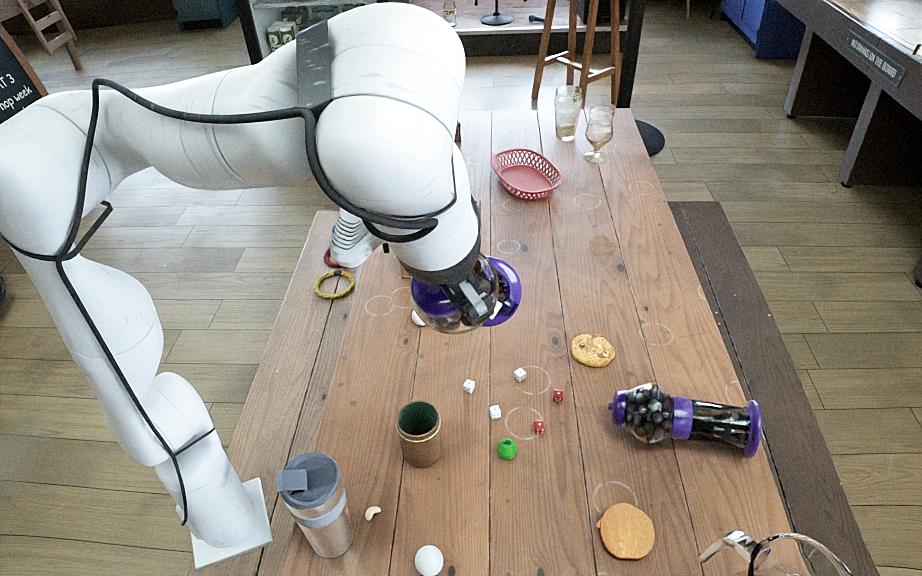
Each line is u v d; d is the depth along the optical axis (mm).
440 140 282
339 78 280
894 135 2697
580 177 1711
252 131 310
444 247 417
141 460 722
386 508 969
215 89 320
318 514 804
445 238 404
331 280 1876
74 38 4501
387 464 1029
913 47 2459
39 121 409
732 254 1880
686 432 981
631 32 2980
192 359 2257
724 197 2910
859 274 2440
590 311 1291
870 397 1965
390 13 281
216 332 2362
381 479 1008
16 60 3112
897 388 1984
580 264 1414
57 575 1628
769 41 4164
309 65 290
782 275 2459
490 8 4726
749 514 927
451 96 291
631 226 1519
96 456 1940
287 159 325
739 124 3480
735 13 4553
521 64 4327
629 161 1764
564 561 891
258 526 942
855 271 2456
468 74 4235
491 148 1871
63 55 5199
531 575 877
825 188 2938
